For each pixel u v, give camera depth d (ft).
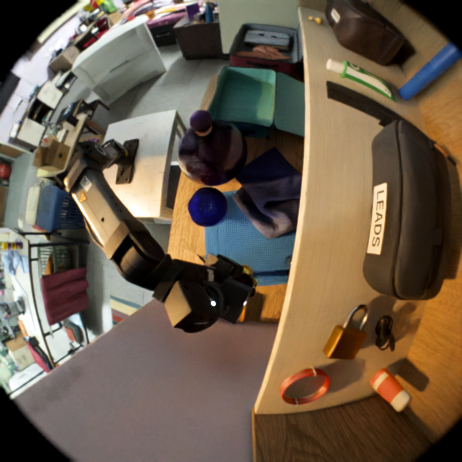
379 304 0.600
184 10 2.595
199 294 0.864
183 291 0.799
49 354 1.916
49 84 2.688
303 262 0.600
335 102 0.600
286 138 1.945
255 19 2.420
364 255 0.600
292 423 0.525
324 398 0.600
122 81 3.707
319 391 0.581
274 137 1.945
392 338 0.541
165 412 0.561
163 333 1.373
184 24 2.578
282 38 2.596
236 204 1.935
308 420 0.534
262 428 0.500
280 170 1.927
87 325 4.307
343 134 0.600
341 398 0.600
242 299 0.968
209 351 1.271
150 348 1.104
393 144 0.424
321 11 0.594
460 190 0.420
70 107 2.675
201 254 1.945
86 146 0.701
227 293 0.987
